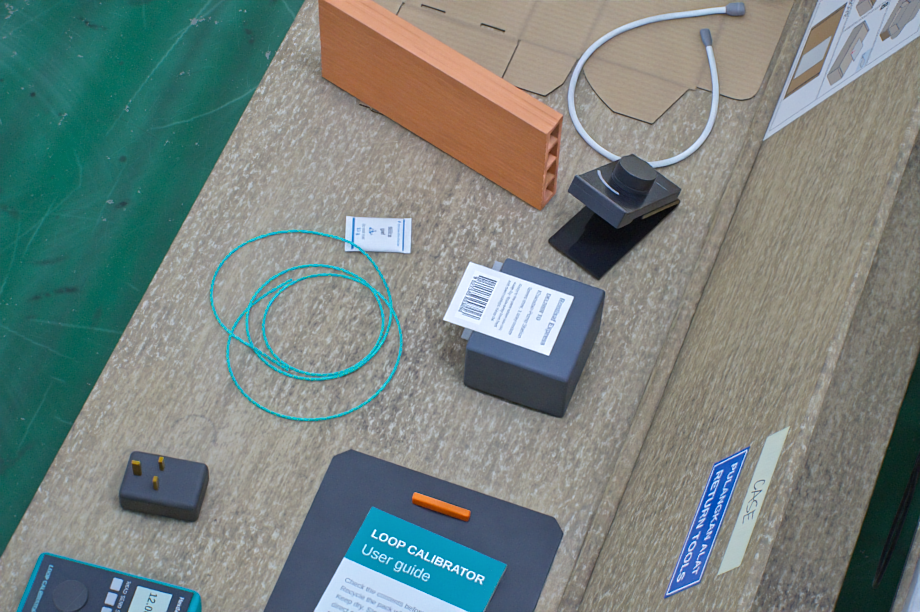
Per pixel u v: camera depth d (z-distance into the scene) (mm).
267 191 2684
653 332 2602
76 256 3587
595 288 2540
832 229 2391
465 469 2504
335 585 2418
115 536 2448
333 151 2716
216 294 2609
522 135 2586
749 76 2790
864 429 2546
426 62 2599
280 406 2537
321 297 2611
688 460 2370
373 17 2626
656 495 2389
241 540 2451
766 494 2170
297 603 2412
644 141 2739
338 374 2557
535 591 2428
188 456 2501
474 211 2679
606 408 2549
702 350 2505
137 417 2524
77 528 2452
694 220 2682
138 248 3598
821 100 2624
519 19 2824
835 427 2546
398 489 2485
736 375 2388
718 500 2252
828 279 2328
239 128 2729
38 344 3503
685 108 2766
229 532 2455
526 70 2784
